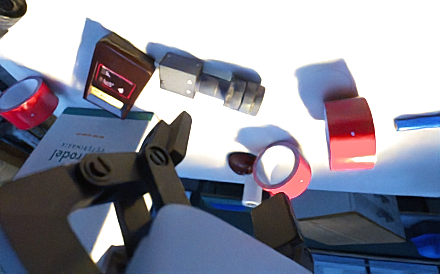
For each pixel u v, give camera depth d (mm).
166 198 68
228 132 400
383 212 1158
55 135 387
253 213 158
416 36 197
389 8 184
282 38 232
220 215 2660
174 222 56
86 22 258
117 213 78
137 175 72
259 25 225
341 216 1078
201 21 234
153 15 237
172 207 62
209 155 489
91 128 386
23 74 371
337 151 236
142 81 287
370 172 424
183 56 278
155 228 54
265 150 403
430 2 171
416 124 274
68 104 427
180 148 88
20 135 2205
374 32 205
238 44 249
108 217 280
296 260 109
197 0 215
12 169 809
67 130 391
